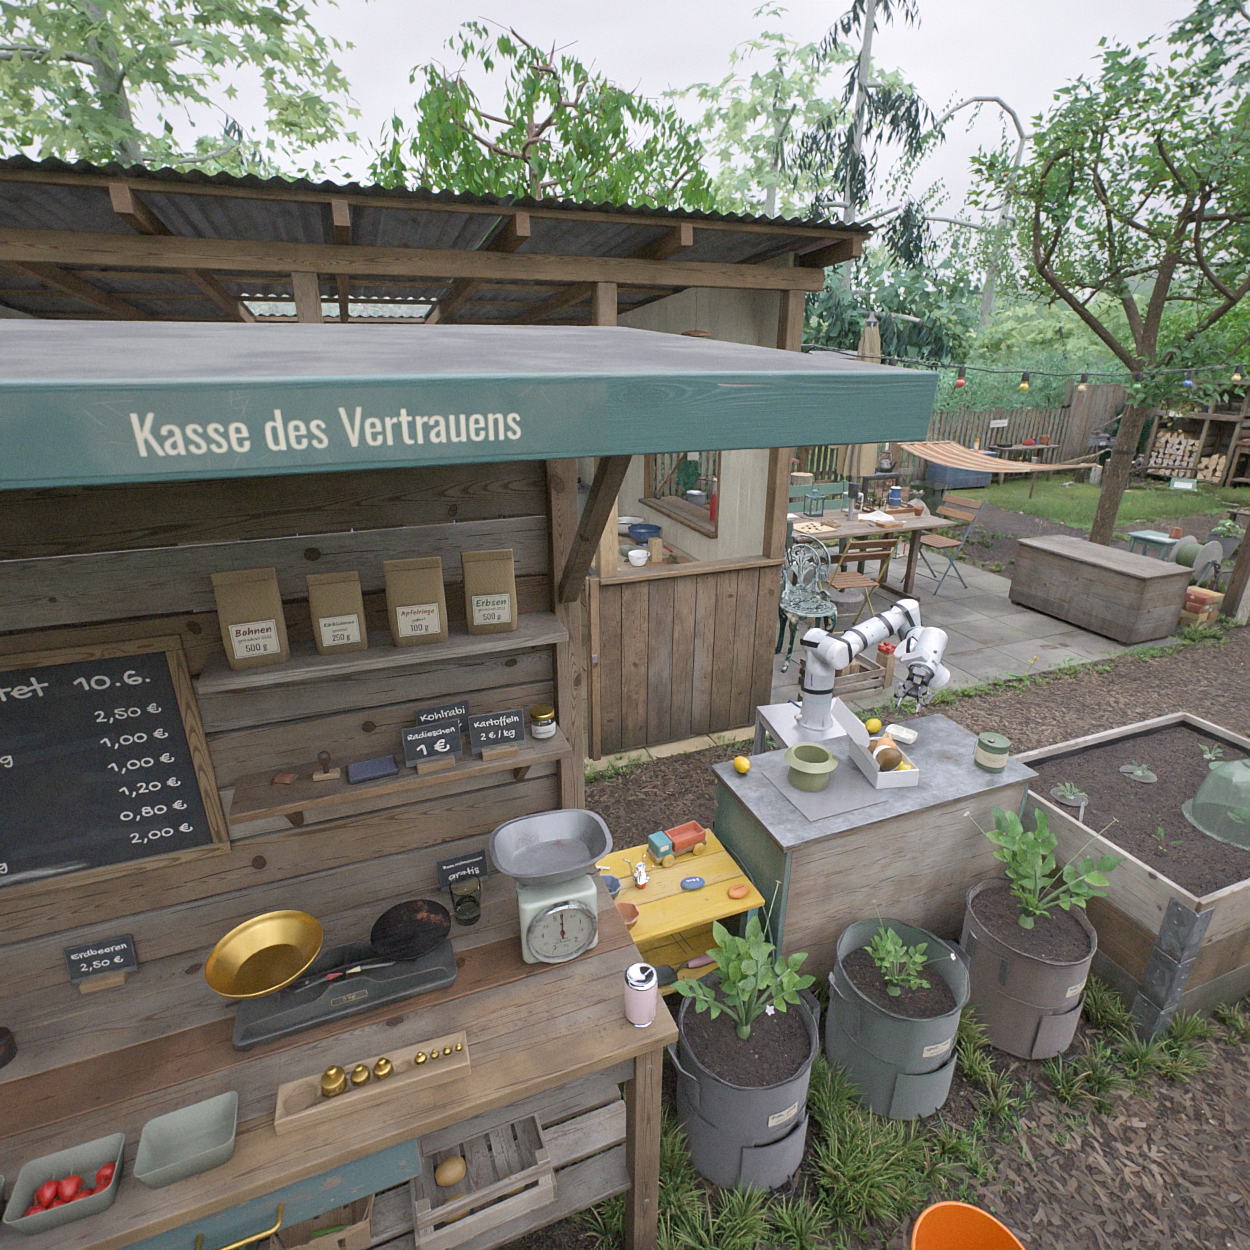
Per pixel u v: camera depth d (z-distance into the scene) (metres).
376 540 1.437
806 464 10.565
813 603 4.978
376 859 1.690
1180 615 5.723
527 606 1.606
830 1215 1.793
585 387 0.610
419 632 1.411
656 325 4.825
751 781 2.390
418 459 0.584
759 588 3.853
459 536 1.497
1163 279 5.771
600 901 1.736
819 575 5.053
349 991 1.408
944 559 7.514
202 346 0.788
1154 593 5.194
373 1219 1.536
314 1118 1.229
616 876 2.296
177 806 1.461
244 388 0.519
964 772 2.439
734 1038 1.895
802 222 3.014
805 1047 1.859
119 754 1.386
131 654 1.328
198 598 1.352
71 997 1.477
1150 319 5.892
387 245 3.220
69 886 1.429
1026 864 2.163
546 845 1.613
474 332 1.185
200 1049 1.367
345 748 1.561
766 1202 1.778
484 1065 1.336
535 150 7.550
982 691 4.599
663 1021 1.424
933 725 2.744
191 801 1.468
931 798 2.298
